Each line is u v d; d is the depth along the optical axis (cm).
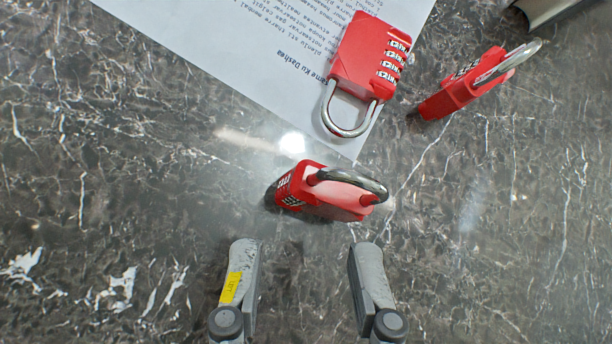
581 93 30.1
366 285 14.7
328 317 21.9
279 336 21.1
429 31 27.4
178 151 21.4
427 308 23.6
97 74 21.0
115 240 19.8
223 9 23.5
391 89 23.6
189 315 20.1
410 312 23.3
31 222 19.0
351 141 24.2
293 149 23.2
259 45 23.7
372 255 15.9
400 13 26.9
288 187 18.4
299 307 21.6
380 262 15.8
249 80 23.2
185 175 21.3
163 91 21.8
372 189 15.4
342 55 23.1
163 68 22.0
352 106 24.7
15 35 20.3
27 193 19.1
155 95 21.6
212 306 20.4
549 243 26.8
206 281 20.6
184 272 20.4
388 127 25.1
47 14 20.9
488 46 28.5
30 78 20.1
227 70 22.9
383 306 13.9
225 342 12.4
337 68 23.0
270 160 22.7
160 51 22.1
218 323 12.8
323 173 16.0
